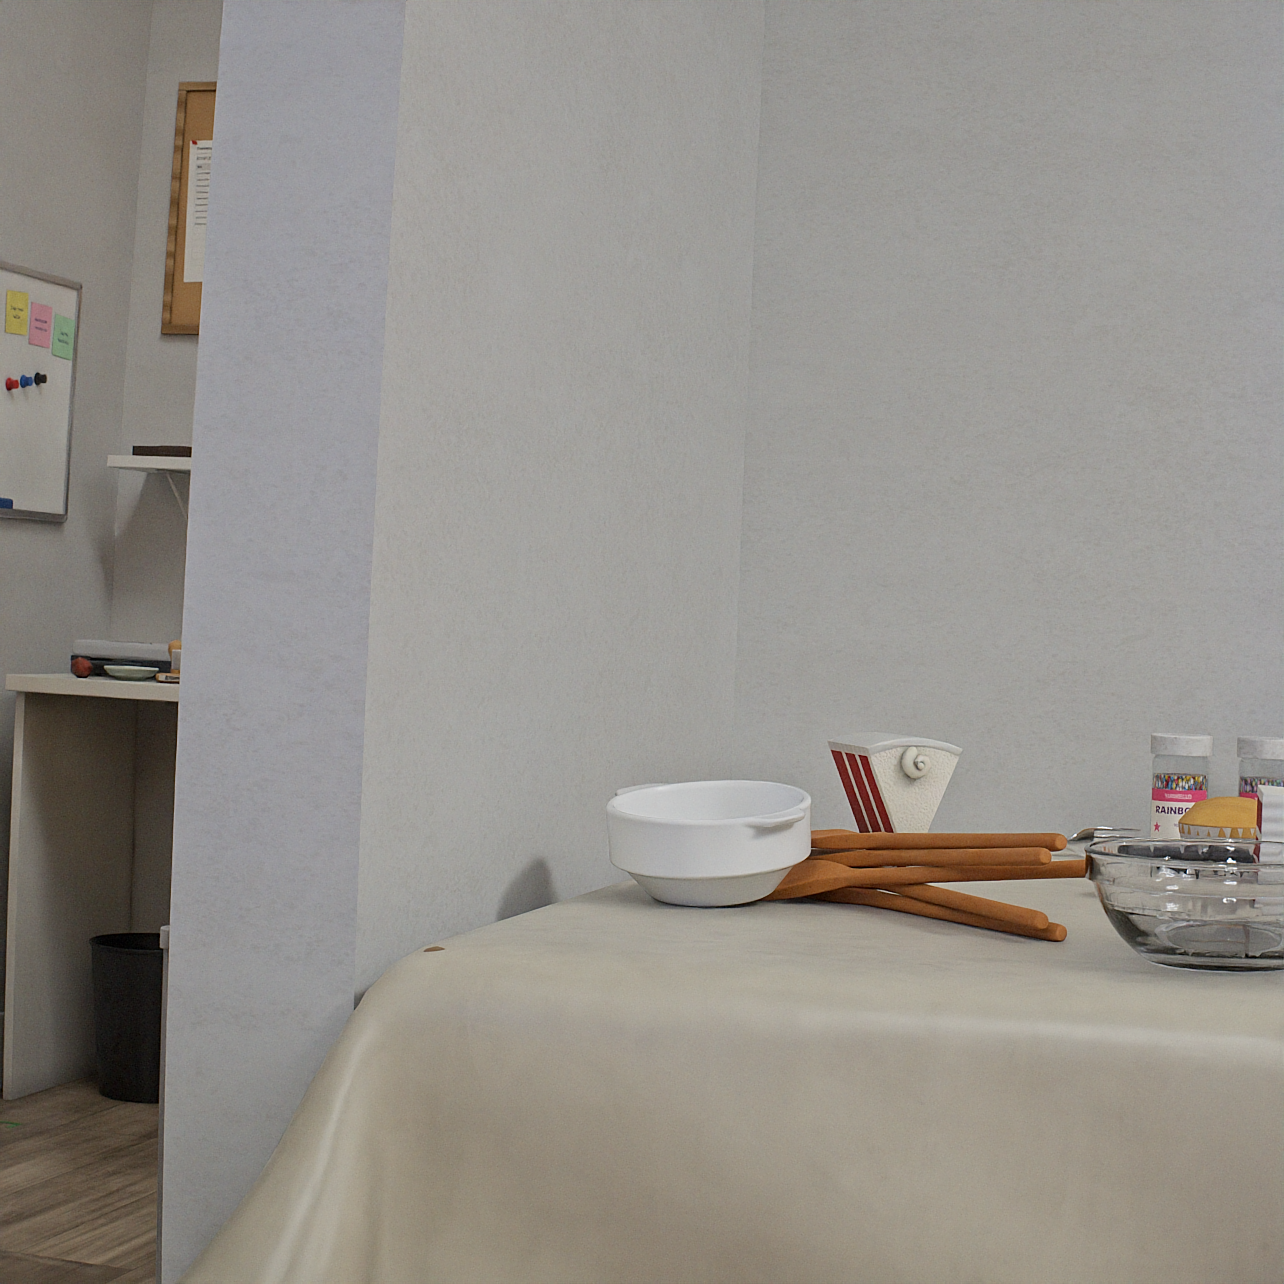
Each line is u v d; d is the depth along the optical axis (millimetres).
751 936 1243
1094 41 1907
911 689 1888
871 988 1114
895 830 1602
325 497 1200
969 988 1111
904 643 1892
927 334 1910
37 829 4324
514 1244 1117
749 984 1121
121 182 4753
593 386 1539
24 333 4382
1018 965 1174
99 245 4674
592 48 1518
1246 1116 1062
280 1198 1093
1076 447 1882
